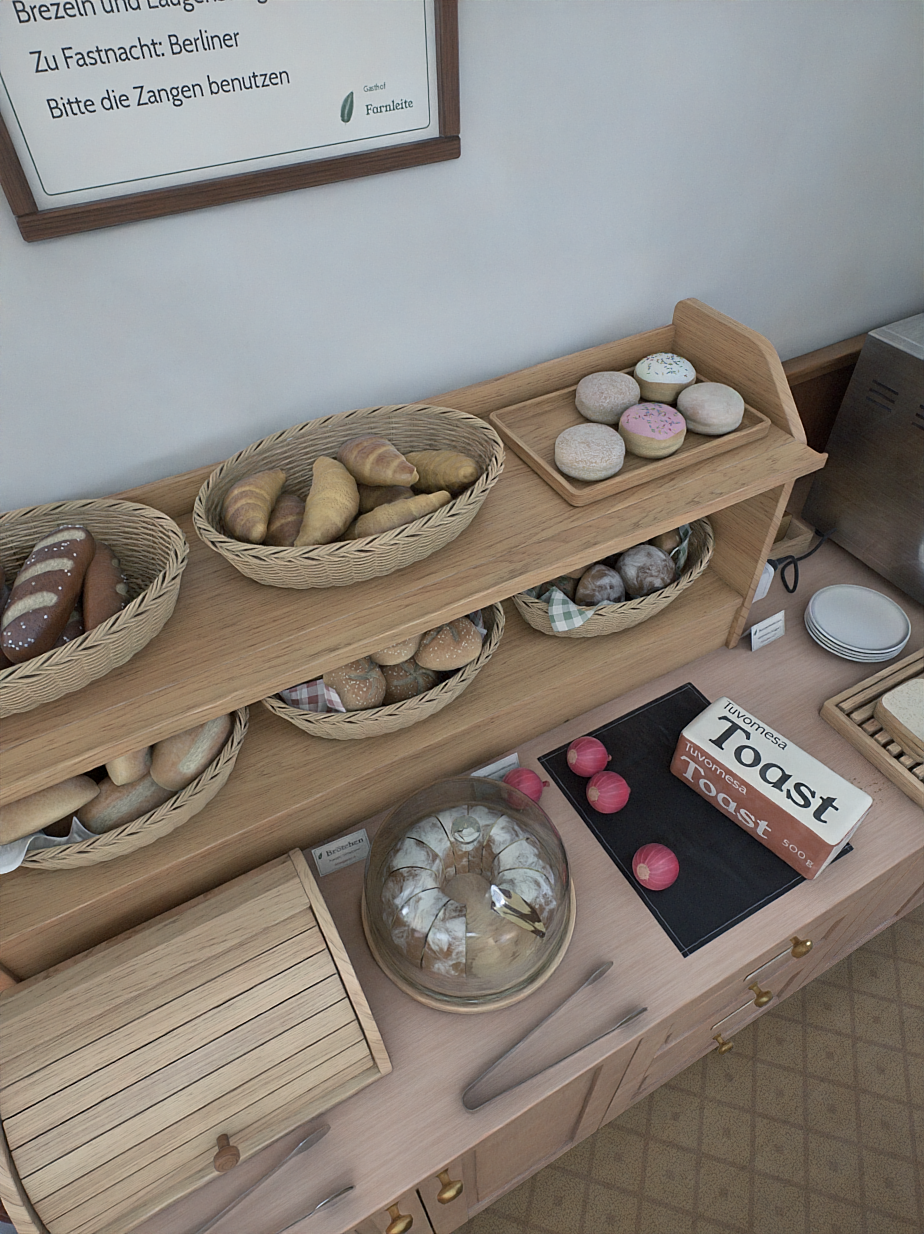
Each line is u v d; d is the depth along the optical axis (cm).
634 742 117.3
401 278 93.8
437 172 87.8
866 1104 155.6
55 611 72.1
